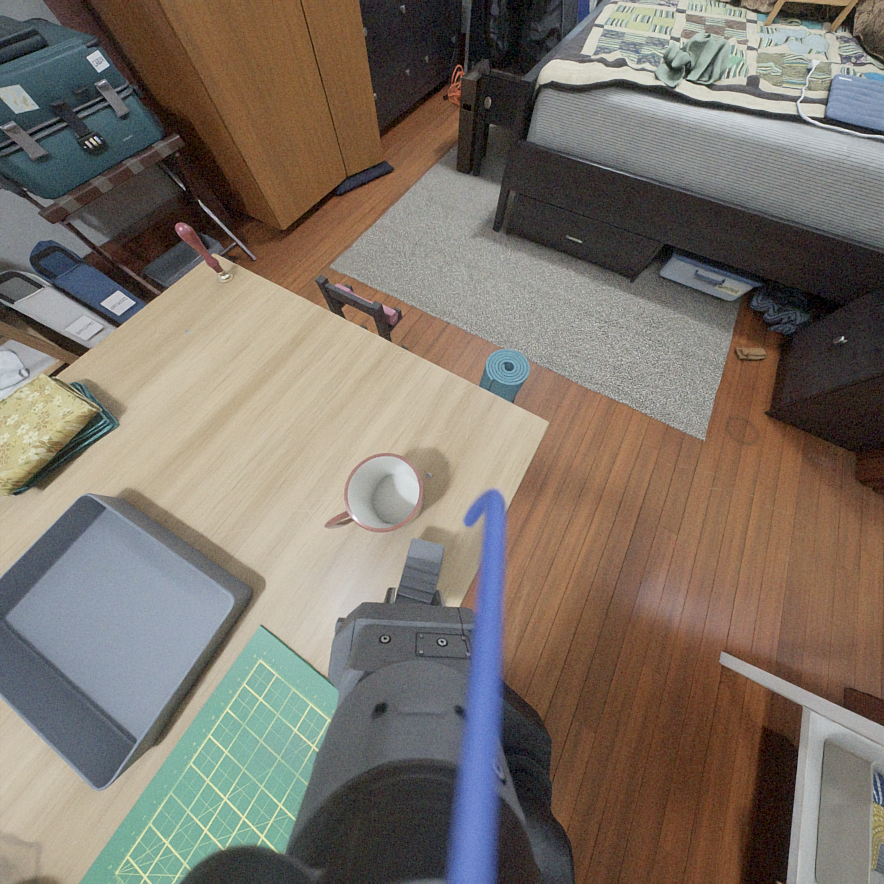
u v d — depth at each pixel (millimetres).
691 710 825
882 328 917
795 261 1075
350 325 428
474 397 381
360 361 404
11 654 266
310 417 371
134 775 245
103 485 339
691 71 959
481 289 1437
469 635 171
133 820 233
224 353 410
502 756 100
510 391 557
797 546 987
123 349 414
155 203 1420
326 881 59
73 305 1086
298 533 318
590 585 946
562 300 1407
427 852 61
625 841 729
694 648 880
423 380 392
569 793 762
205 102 1079
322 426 367
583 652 878
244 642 280
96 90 863
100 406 376
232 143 1185
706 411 1177
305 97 1311
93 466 348
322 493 335
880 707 769
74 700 258
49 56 780
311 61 1262
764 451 1116
